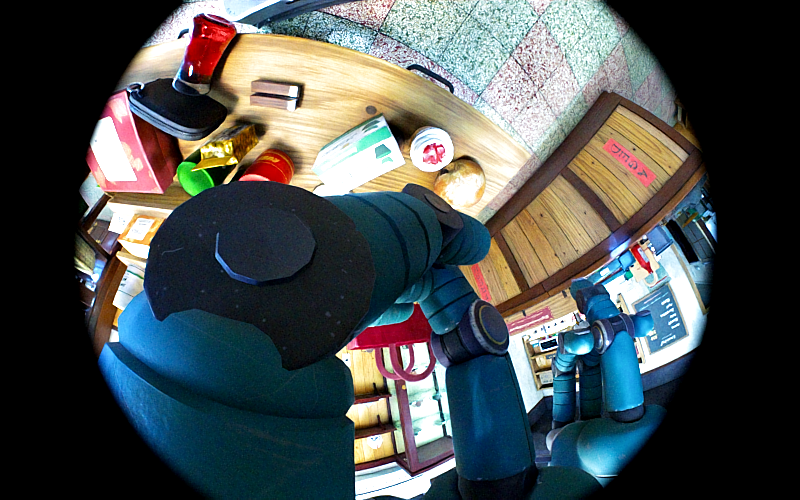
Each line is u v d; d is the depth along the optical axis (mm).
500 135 251
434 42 496
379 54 531
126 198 118
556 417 107
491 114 796
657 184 335
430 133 213
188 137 102
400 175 305
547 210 1065
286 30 357
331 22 380
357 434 966
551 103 693
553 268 978
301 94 169
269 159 201
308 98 176
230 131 152
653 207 368
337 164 201
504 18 358
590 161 728
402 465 845
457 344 80
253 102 144
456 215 64
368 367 1474
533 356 2208
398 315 116
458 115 223
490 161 296
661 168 294
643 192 424
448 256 66
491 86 663
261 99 145
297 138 218
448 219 56
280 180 208
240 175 213
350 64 152
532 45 439
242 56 104
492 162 298
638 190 453
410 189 57
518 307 1150
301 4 232
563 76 533
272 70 133
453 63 577
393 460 930
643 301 965
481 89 681
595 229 724
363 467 823
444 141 220
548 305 950
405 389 1184
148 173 109
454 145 266
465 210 404
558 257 959
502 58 531
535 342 2277
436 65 587
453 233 56
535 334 2440
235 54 97
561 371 134
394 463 950
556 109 720
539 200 1129
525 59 512
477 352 72
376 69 162
